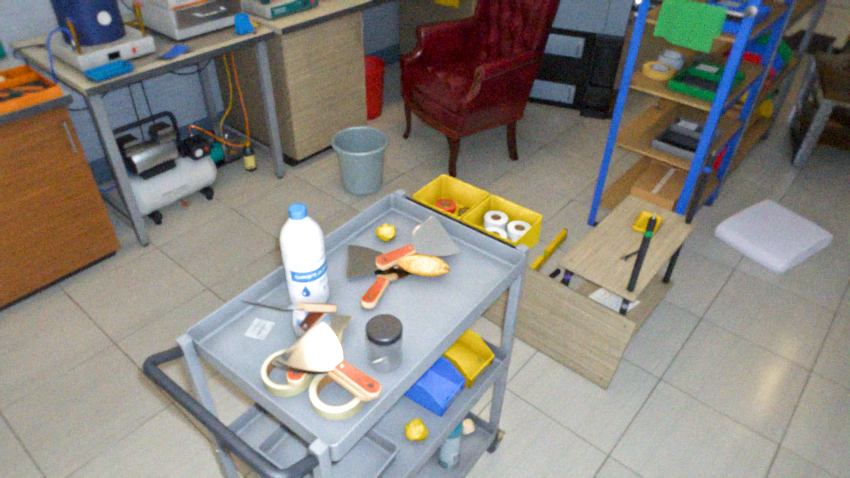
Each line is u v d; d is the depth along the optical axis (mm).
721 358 2173
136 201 2500
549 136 3502
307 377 1065
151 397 2002
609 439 1901
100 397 1998
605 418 1963
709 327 2296
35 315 2294
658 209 2286
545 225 2805
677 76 2348
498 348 1540
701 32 2016
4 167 2034
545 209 2909
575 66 3618
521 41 2936
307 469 908
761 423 1955
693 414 1980
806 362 2164
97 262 2536
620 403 2011
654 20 2173
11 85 2096
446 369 1486
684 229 2187
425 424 1405
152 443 1864
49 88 2094
